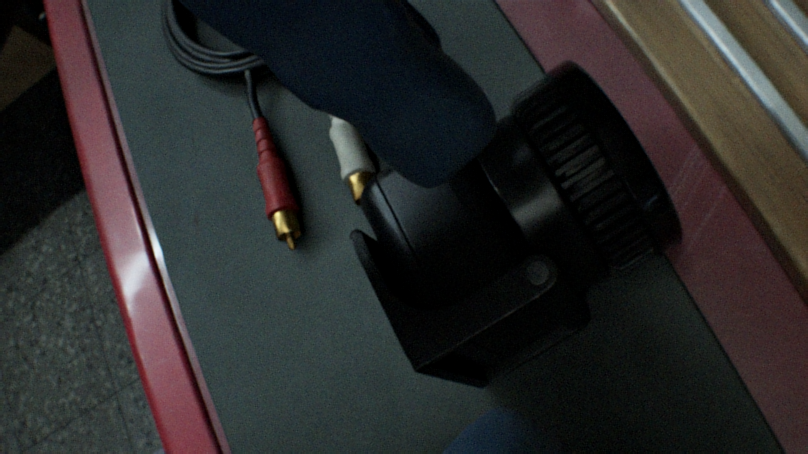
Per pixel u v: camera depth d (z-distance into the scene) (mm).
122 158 310
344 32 115
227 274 270
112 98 323
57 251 1480
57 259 1474
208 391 263
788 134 191
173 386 270
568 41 246
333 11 113
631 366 209
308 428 242
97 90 329
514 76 247
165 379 272
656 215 169
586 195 169
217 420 259
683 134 223
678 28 216
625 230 174
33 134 1611
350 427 237
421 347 168
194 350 270
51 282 1464
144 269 289
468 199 177
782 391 193
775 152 196
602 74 238
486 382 217
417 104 128
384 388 236
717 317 205
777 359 196
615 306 215
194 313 271
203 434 259
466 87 131
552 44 248
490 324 163
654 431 201
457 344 165
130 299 288
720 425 195
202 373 266
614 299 216
